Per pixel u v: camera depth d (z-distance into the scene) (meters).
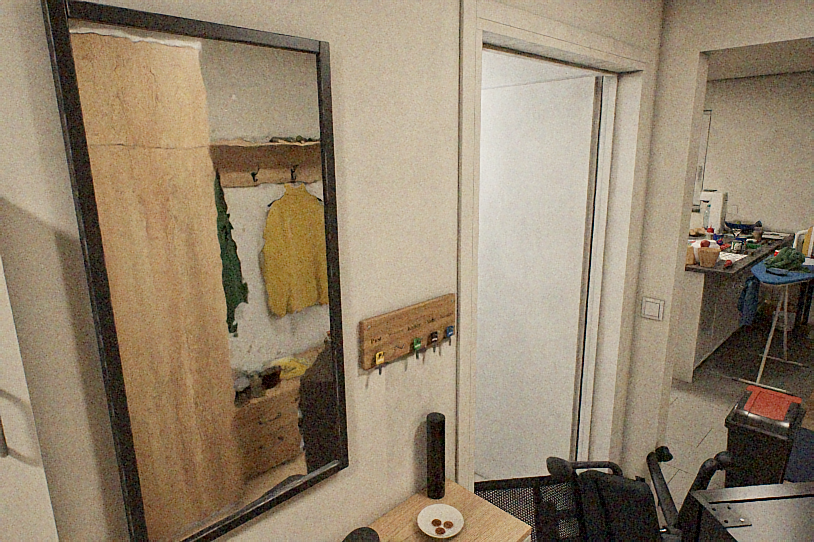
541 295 2.304
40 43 0.633
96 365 0.735
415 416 1.260
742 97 5.217
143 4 0.705
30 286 0.665
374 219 1.064
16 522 0.621
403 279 1.154
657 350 2.150
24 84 0.628
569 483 2.128
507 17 1.249
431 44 1.100
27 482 0.622
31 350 0.677
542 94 2.133
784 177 5.082
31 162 0.645
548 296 2.277
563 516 2.101
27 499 0.625
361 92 0.990
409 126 1.093
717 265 3.767
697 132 1.975
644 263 2.127
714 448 3.034
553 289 2.252
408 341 1.173
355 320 1.071
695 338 3.796
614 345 2.099
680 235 2.024
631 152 1.917
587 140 2.020
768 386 3.754
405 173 1.106
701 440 3.118
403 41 1.044
